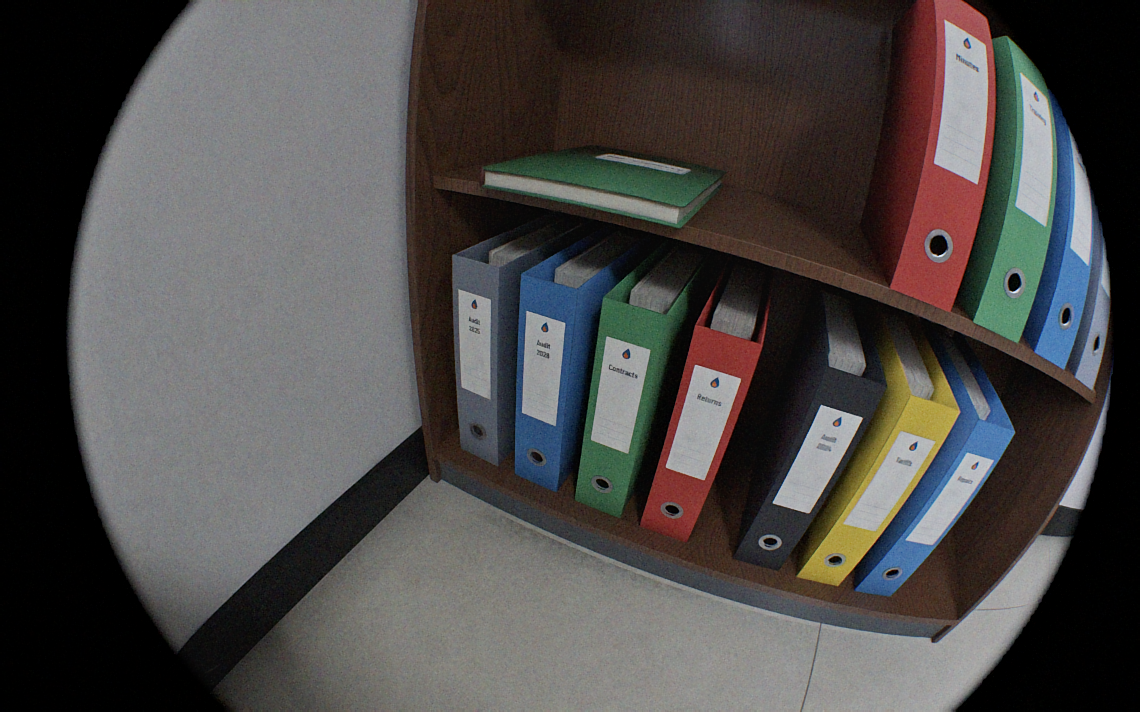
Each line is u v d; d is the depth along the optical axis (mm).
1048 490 330
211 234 301
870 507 458
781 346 745
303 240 410
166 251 256
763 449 690
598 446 586
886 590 496
